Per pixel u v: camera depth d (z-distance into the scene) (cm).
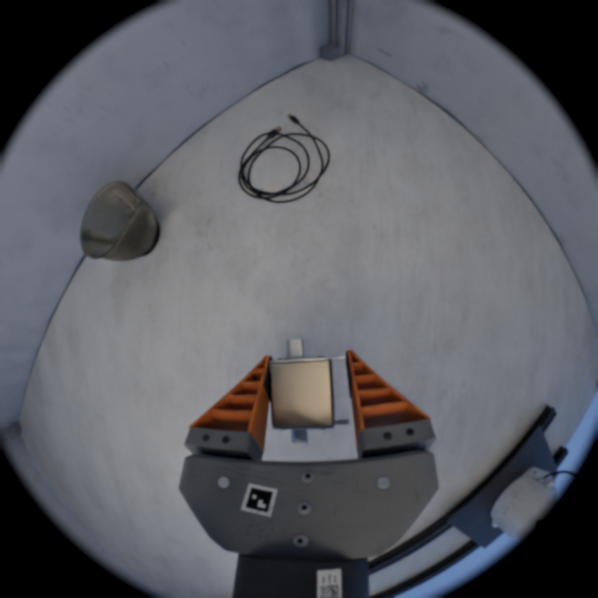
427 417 10.6
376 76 40.7
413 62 32.5
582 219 24.5
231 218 40.8
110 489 40.1
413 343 36.8
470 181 37.4
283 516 7.2
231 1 18.4
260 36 29.3
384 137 39.5
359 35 34.0
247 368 38.9
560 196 27.2
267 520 7.1
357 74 41.1
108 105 23.1
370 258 38.3
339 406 37.2
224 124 42.7
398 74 38.7
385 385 13.6
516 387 33.9
